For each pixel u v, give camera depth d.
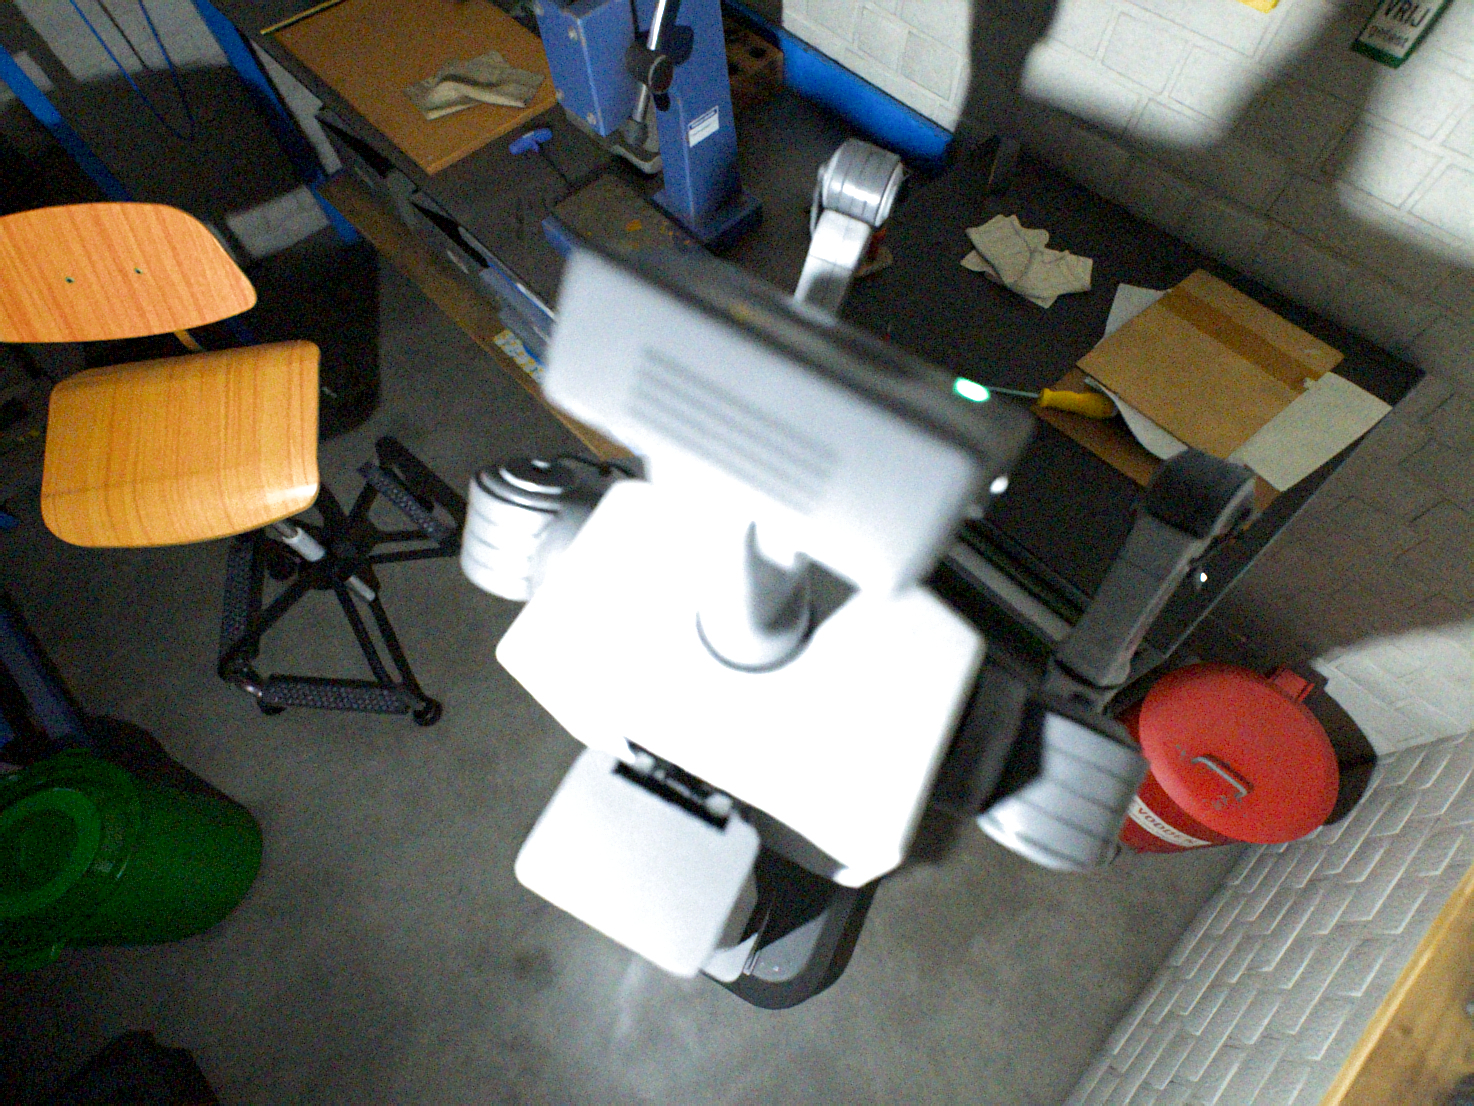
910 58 1.327
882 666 0.485
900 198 1.381
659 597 0.509
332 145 2.342
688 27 1.052
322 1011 1.633
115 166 2.162
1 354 2.051
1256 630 1.591
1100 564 0.939
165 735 1.890
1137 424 1.020
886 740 0.465
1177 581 0.741
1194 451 0.698
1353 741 1.611
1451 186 0.928
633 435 0.315
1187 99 1.064
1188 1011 1.418
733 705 0.476
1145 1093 1.330
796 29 1.468
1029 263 1.104
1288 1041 1.138
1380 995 1.057
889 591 0.284
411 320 2.457
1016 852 1.739
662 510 0.538
